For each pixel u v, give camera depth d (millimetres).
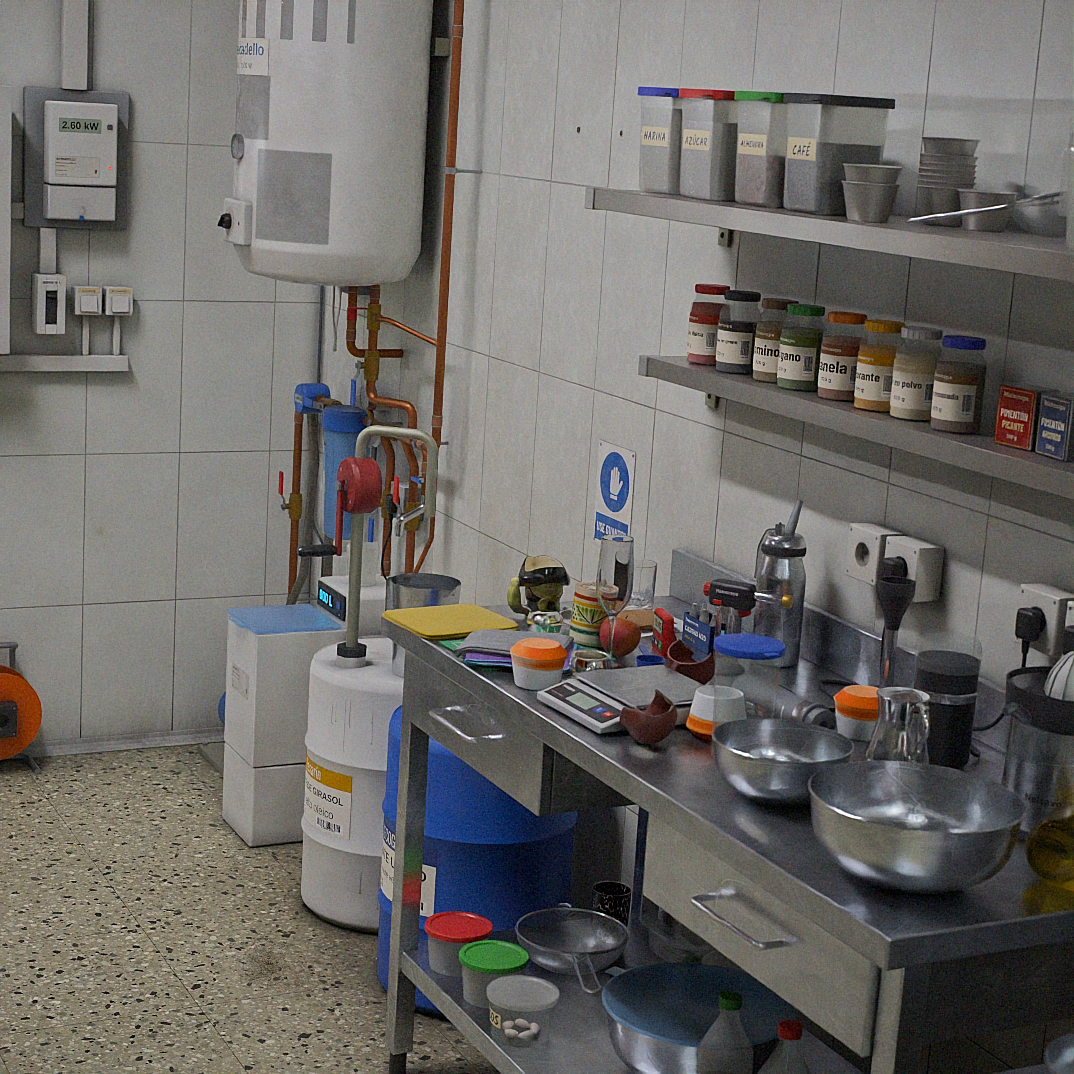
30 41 5013
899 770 2578
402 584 4367
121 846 4792
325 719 4333
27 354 5165
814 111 3103
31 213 5077
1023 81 2938
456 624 3491
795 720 2986
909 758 2750
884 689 2807
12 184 5066
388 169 4596
